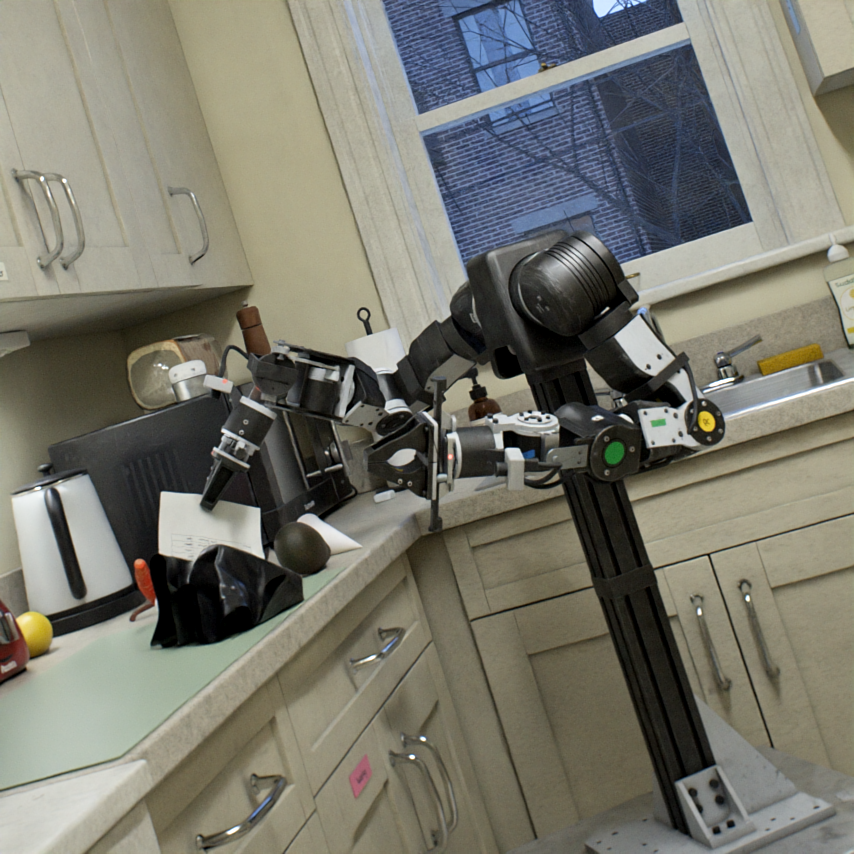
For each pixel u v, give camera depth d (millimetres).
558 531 2343
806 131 2854
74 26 2532
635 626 1919
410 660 2160
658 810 1966
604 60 3064
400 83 3203
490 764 2362
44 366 2770
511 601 2347
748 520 2274
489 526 2359
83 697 1582
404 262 3016
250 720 1545
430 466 1669
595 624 2317
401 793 1928
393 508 2528
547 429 1698
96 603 2239
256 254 3100
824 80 2596
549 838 2070
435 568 2395
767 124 2876
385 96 3143
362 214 3035
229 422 2032
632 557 1925
